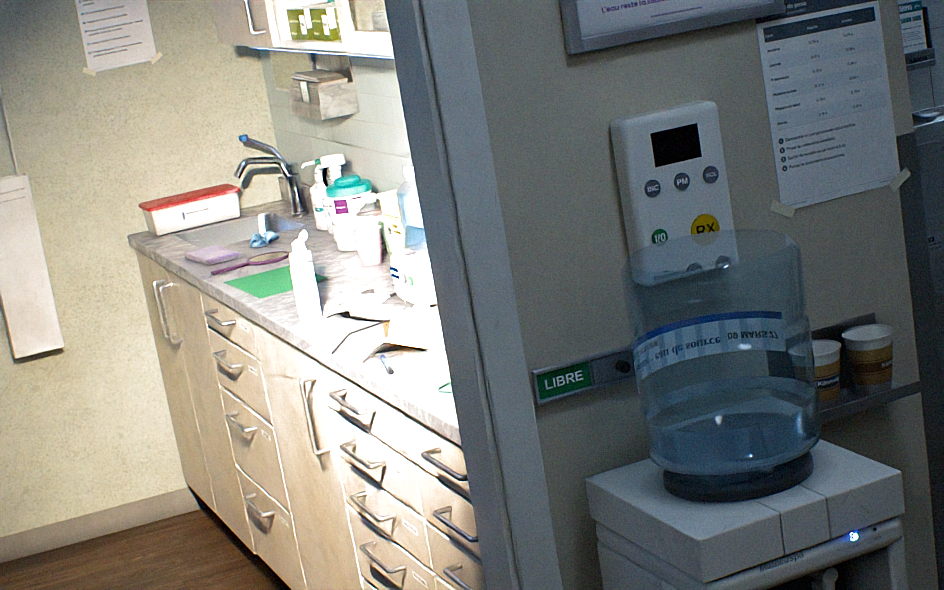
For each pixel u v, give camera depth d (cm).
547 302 236.2
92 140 518.2
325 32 373.9
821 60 246.9
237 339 424.2
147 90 522.4
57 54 510.5
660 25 234.8
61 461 528.3
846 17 247.6
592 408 241.1
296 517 411.8
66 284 521.4
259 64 534.3
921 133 313.8
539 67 230.9
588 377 239.7
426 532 319.0
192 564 499.7
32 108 510.0
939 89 334.8
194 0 523.8
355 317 370.6
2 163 509.0
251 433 435.0
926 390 262.4
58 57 510.7
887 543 220.6
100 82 516.6
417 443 311.2
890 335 248.4
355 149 468.2
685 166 236.0
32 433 523.7
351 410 331.8
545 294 235.9
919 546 266.6
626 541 230.0
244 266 446.9
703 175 237.0
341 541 378.0
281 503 422.9
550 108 232.3
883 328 252.3
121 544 525.6
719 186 238.4
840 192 251.3
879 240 255.3
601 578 245.6
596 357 238.8
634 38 233.6
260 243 468.1
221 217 520.6
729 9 239.3
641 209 234.4
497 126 229.8
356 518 361.8
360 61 447.5
